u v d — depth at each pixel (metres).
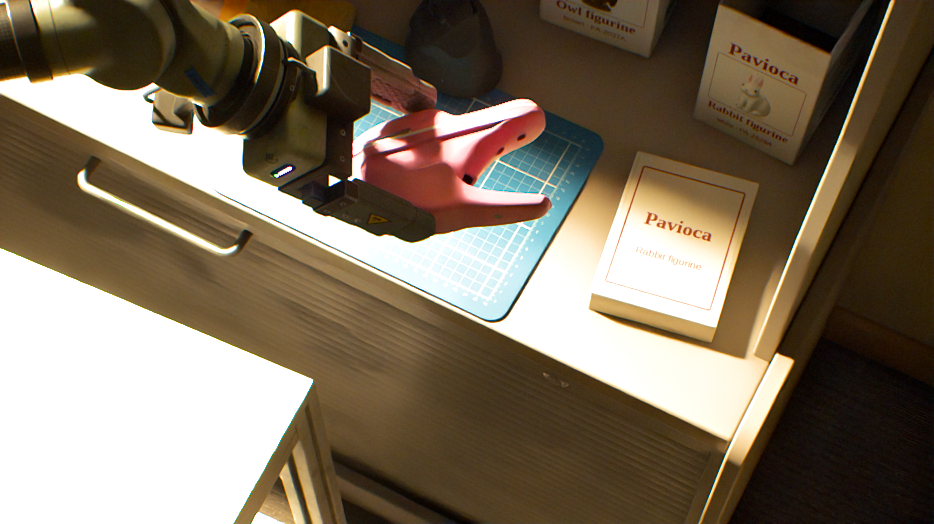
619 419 1.360
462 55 1.342
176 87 0.846
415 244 1.306
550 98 1.377
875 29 1.414
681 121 1.369
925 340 1.960
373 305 1.416
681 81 1.387
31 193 1.611
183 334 1.348
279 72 0.854
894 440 1.984
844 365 2.029
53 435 1.305
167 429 1.309
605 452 1.441
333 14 1.389
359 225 0.933
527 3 1.422
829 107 1.377
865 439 1.984
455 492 1.761
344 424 1.750
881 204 1.642
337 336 1.527
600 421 1.385
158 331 1.349
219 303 1.614
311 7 1.405
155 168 1.342
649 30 1.361
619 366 1.263
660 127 1.365
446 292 1.287
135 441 1.304
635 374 1.260
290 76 0.859
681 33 1.410
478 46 1.340
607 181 1.340
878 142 1.238
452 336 1.386
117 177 1.458
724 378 1.260
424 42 1.357
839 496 1.949
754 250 1.313
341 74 0.869
